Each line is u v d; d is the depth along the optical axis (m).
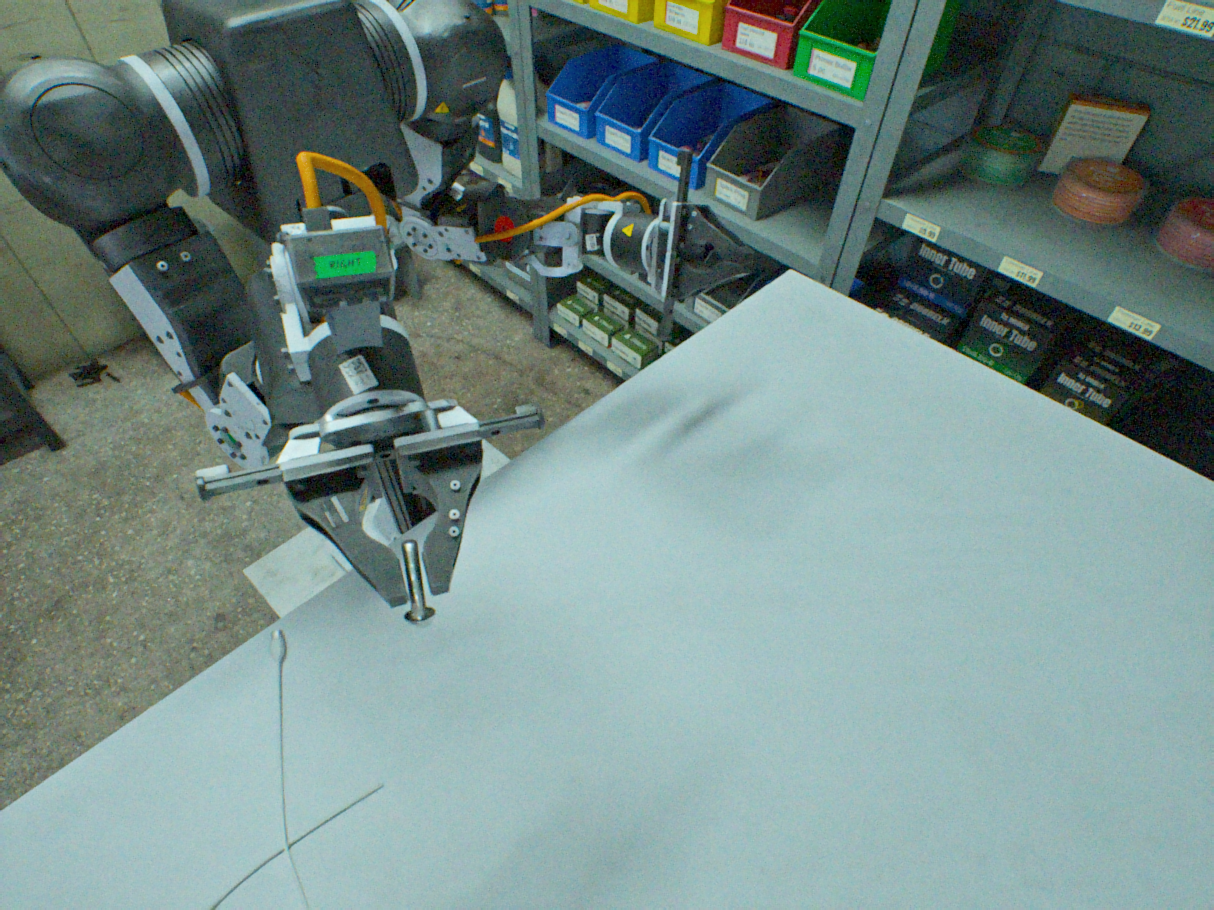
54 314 1.942
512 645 0.658
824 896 0.524
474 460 0.349
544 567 0.717
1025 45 1.189
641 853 0.541
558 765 0.585
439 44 0.564
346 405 0.335
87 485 1.743
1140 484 0.813
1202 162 1.104
